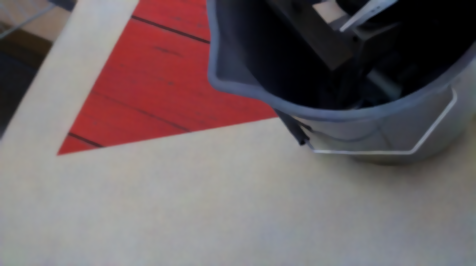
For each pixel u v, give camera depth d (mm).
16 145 1602
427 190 1438
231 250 1466
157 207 1514
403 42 1467
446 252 1400
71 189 1554
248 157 1513
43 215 1548
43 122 1607
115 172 1549
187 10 1623
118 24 1643
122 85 1600
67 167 1569
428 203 1431
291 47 1472
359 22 1200
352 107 1471
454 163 1444
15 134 1610
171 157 1539
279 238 1458
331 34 1282
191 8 1623
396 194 1446
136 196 1527
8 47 2525
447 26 1495
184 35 1608
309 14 1295
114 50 1625
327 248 1438
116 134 1572
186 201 1508
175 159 1536
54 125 1600
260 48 1393
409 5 1290
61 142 1587
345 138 1307
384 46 1366
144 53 1612
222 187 1504
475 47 1197
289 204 1473
